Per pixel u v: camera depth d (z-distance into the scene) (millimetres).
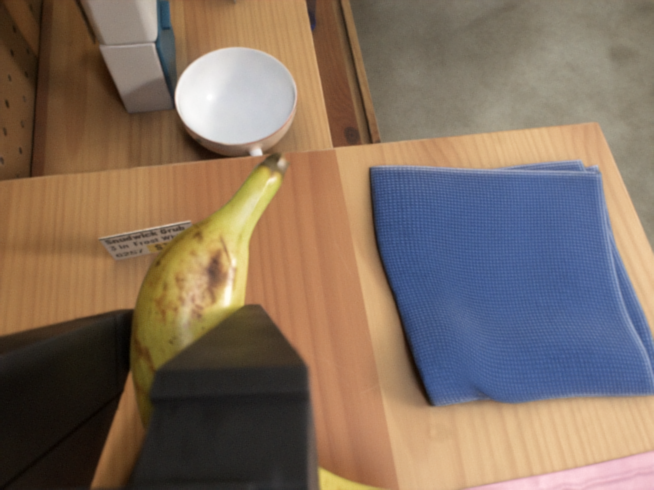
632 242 342
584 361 297
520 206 338
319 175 347
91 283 309
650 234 1265
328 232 331
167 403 86
